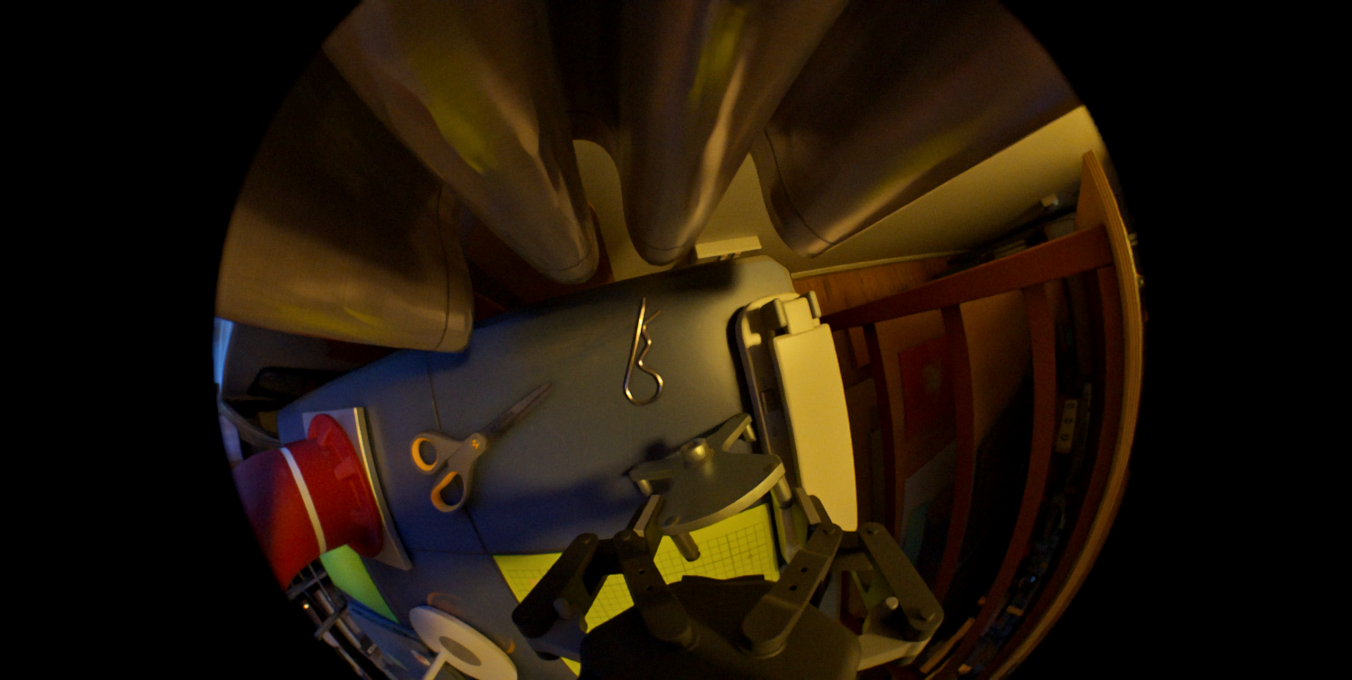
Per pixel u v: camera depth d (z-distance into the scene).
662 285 0.238
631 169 0.081
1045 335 0.120
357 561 0.124
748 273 0.252
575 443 0.214
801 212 0.139
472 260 0.275
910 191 0.078
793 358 0.197
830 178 0.106
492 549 0.187
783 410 0.222
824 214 0.125
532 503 0.202
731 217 0.417
